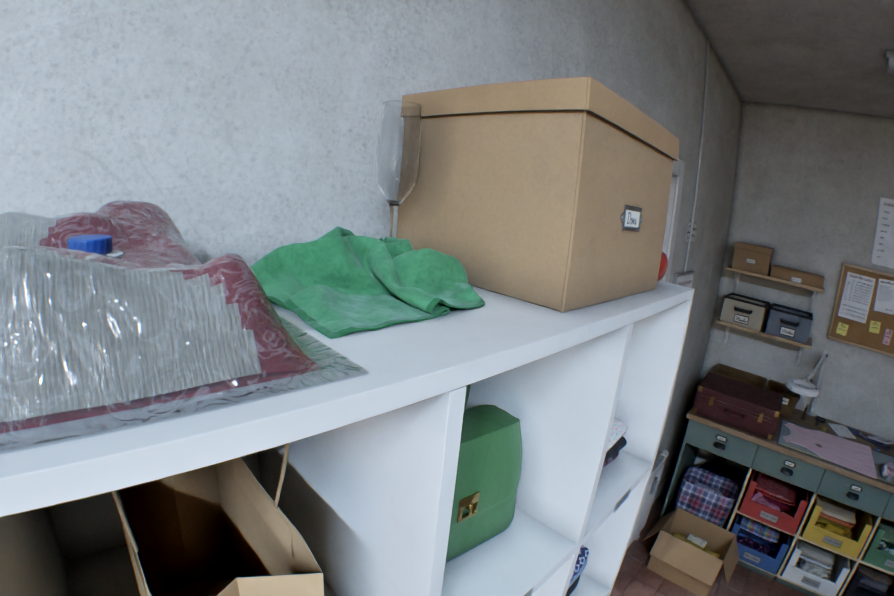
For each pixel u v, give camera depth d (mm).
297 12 548
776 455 2134
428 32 716
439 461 325
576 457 608
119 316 200
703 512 2523
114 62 404
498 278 547
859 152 2183
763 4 1380
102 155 423
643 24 1312
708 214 2371
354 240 493
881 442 2079
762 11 1437
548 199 485
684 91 1715
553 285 492
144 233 346
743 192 2833
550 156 477
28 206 373
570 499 619
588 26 1068
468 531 570
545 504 653
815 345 2539
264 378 253
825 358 2345
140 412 194
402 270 499
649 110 1452
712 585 2166
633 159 547
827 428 2308
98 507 454
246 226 578
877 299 2188
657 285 760
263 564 410
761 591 2082
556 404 627
